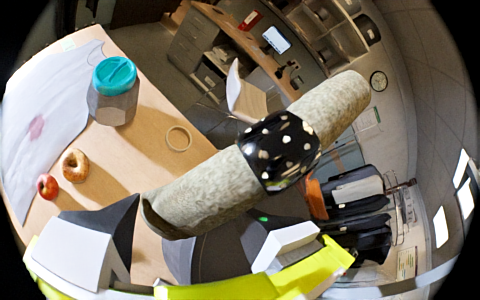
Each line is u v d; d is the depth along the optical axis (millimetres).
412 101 959
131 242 60
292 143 69
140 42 1361
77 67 218
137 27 1367
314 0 861
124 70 229
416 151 1266
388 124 1413
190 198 78
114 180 272
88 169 215
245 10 1294
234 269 166
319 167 2575
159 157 381
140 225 278
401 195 1116
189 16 1083
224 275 153
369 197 1151
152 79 1371
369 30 671
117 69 212
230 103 867
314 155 72
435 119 521
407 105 1051
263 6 1190
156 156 376
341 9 678
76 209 171
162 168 377
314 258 63
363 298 170
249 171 74
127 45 1206
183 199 79
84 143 232
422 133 945
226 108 1807
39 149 108
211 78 1634
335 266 55
